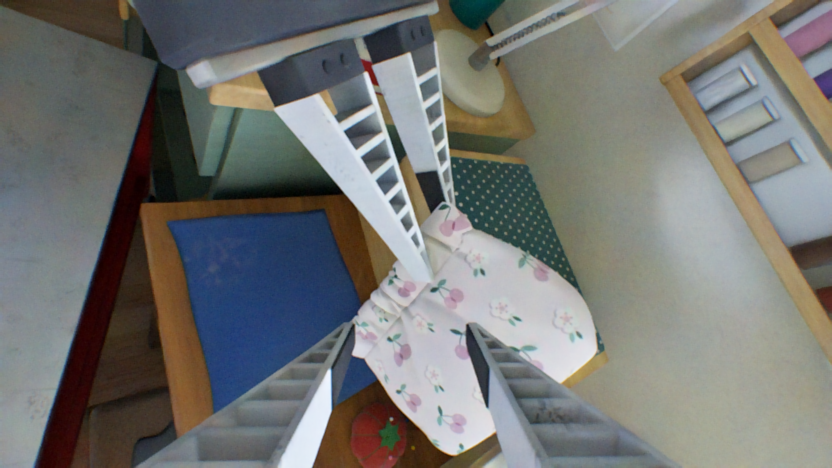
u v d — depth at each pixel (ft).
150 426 1.710
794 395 1.412
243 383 1.183
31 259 1.441
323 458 1.235
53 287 1.446
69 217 1.562
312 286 1.453
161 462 0.231
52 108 1.683
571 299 0.560
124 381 2.803
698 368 1.640
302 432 0.277
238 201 1.415
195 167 2.422
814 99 1.174
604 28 1.784
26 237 1.457
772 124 1.366
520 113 2.004
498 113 1.852
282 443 0.250
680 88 1.437
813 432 1.384
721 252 1.535
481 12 1.956
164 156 3.167
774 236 1.278
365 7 0.424
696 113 1.407
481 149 2.051
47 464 1.964
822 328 1.214
